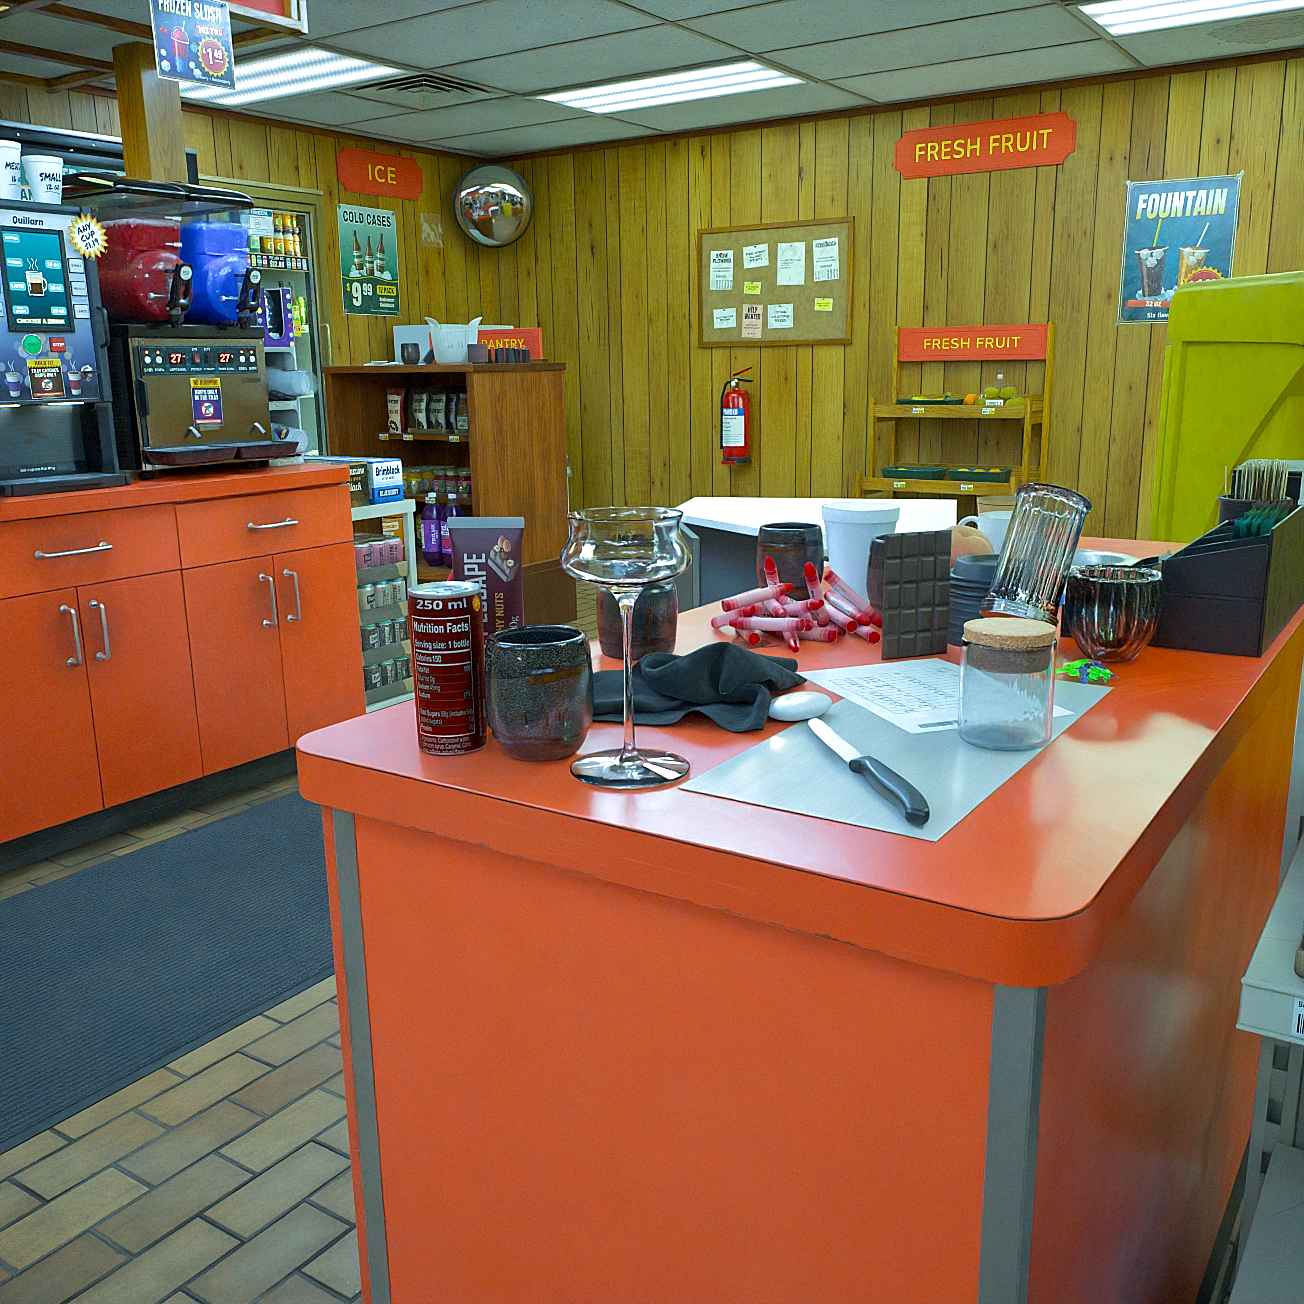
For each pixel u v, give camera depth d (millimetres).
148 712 3091
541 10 4293
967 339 5946
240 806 3326
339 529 3537
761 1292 805
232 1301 1563
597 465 7374
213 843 3058
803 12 4372
